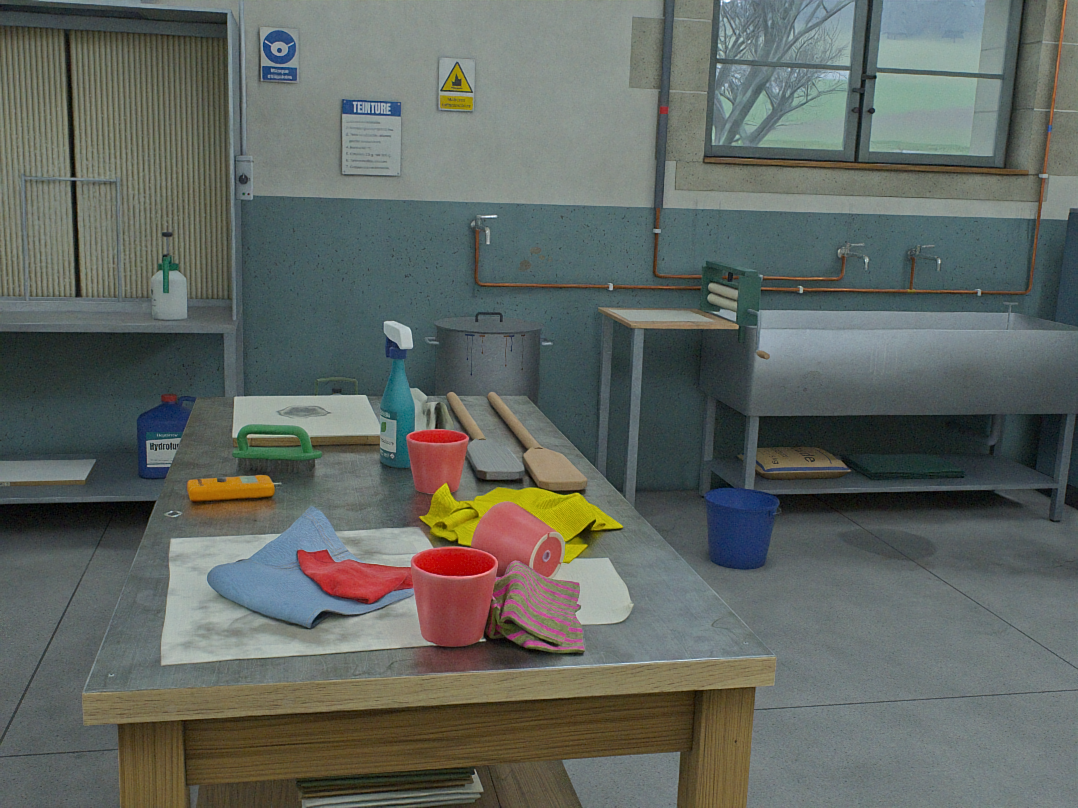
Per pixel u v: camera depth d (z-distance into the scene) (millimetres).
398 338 2184
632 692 1401
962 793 2881
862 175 5347
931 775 2961
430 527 1876
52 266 4582
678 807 1552
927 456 5385
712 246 5278
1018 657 3714
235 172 4317
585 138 5062
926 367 4874
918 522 5120
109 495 4321
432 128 4924
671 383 5375
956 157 5572
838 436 5602
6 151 4464
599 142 5078
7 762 2859
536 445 2337
